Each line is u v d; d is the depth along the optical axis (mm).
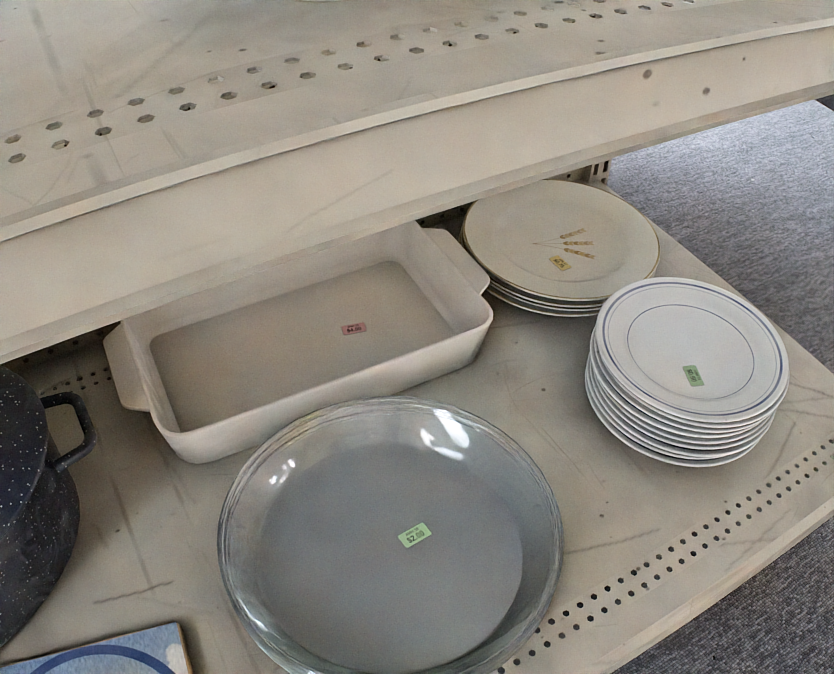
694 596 525
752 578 706
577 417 648
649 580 536
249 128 203
